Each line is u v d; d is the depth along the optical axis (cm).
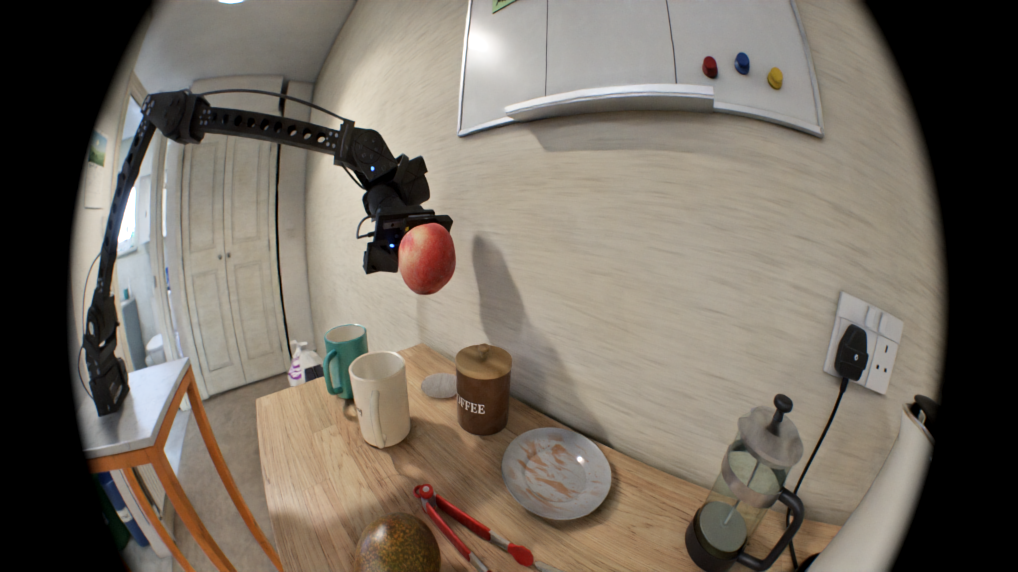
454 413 41.5
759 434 14.3
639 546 20.8
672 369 30.3
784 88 13.4
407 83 59.4
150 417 12.3
